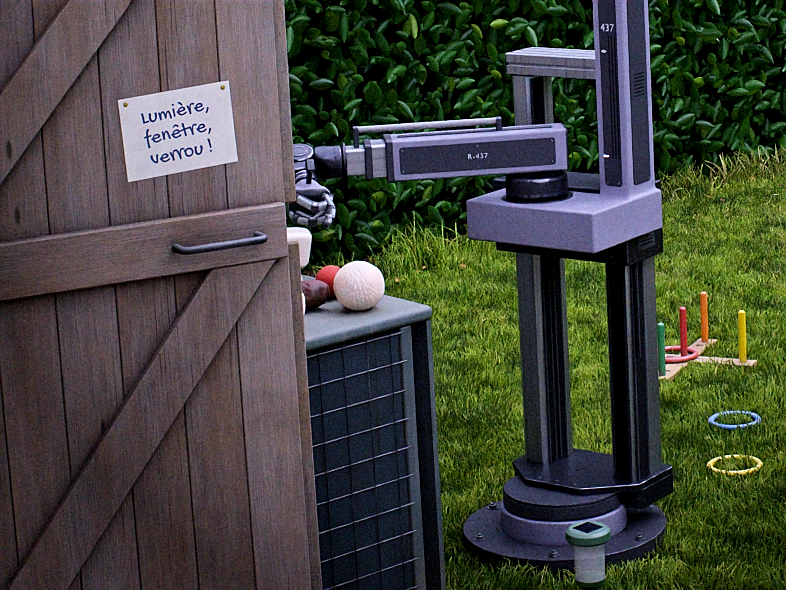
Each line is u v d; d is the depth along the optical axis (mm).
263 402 4006
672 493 5659
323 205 4941
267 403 4010
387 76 8328
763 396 6364
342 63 8236
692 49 9555
